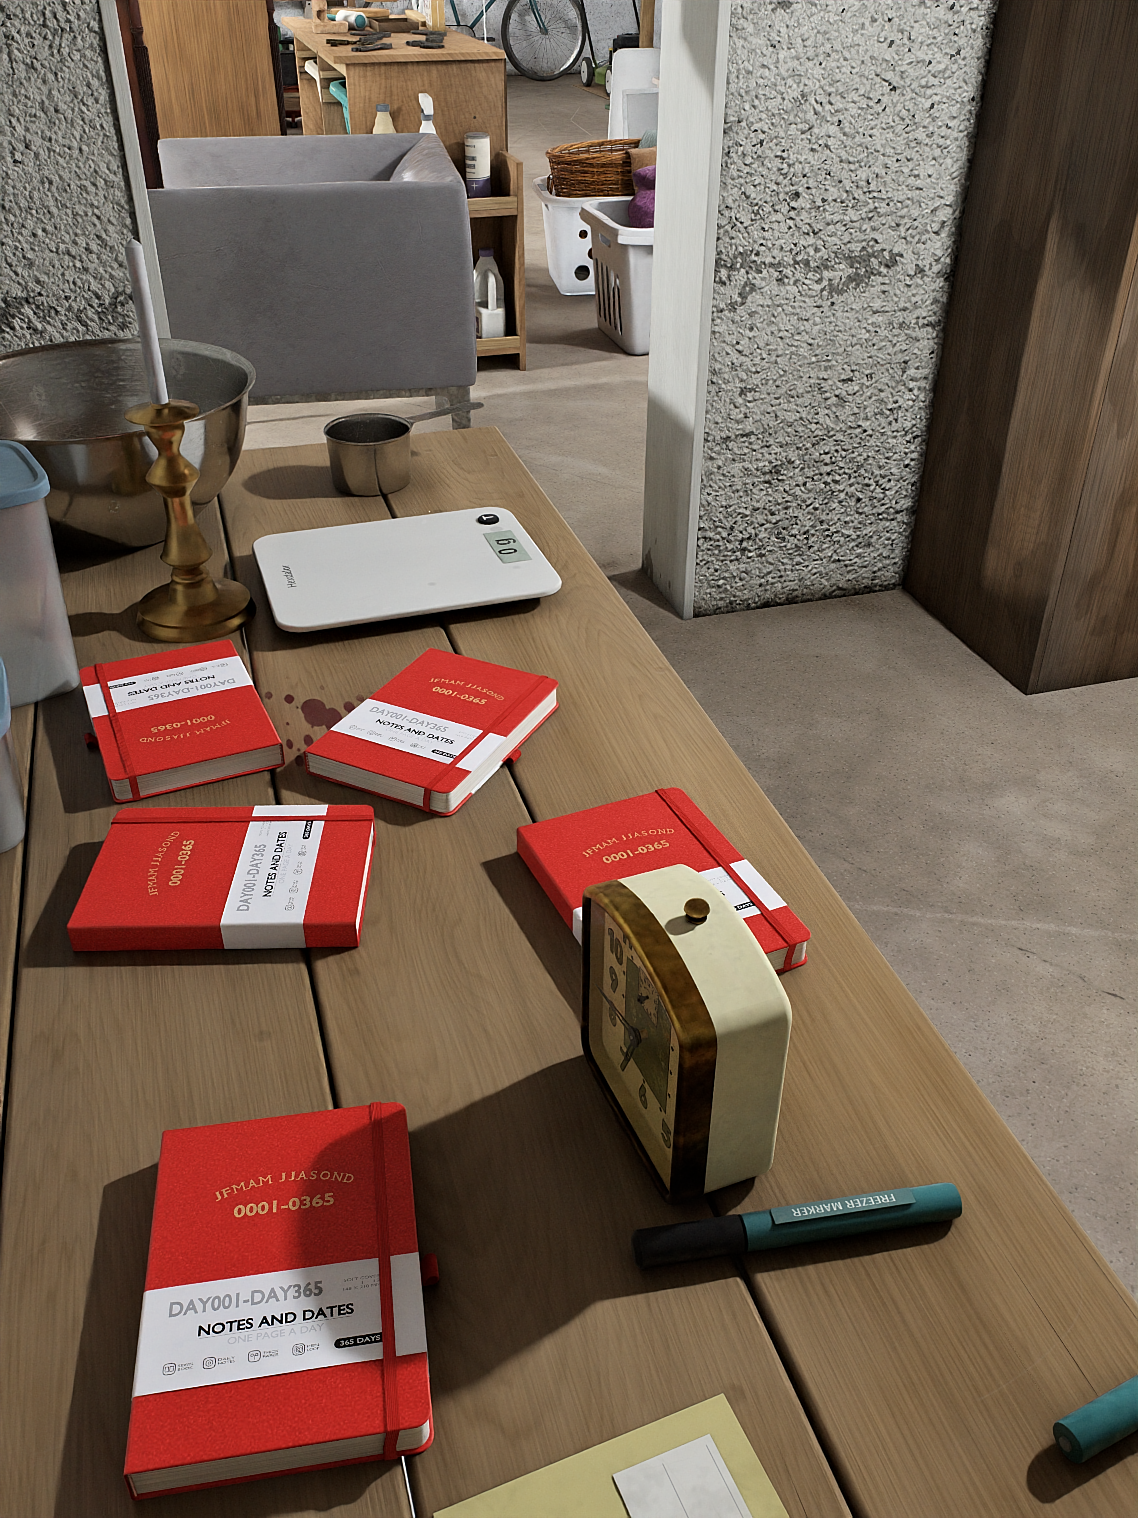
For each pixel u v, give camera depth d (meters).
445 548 1.056
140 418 0.894
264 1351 0.478
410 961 0.677
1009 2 2.156
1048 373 2.207
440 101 3.736
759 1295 0.519
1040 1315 0.511
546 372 4.012
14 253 1.972
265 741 0.817
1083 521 2.235
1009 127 2.206
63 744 0.847
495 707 0.852
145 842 0.732
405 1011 0.647
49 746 0.845
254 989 0.660
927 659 2.530
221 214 2.691
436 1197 0.556
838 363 2.457
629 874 0.709
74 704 0.888
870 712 2.367
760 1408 0.479
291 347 2.858
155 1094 0.603
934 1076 0.613
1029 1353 0.497
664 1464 0.460
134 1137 0.582
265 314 2.810
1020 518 2.346
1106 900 1.930
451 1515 0.446
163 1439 0.451
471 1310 0.512
